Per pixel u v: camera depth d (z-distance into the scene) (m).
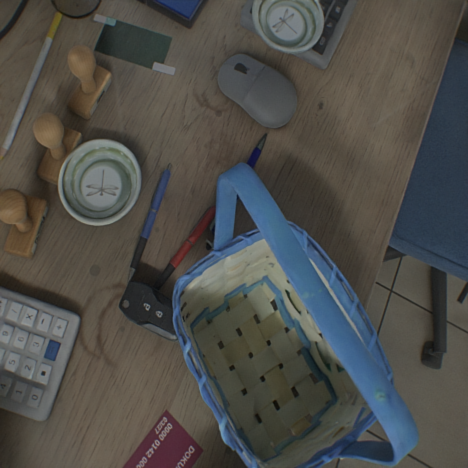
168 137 0.607
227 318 0.535
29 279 0.539
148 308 0.517
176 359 0.523
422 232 0.898
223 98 0.630
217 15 0.671
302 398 0.514
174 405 0.508
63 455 0.486
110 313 0.533
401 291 1.343
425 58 0.672
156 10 0.663
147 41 0.650
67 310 0.520
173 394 0.511
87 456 0.487
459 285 1.360
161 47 0.649
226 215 0.407
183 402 0.509
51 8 0.657
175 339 0.516
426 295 1.345
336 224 0.585
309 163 0.608
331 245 0.576
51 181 0.567
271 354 0.529
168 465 0.489
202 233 0.570
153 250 0.559
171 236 0.566
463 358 1.296
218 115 0.621
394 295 1.338
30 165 0.582
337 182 0.602
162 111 0.618
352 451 0.369
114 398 0.506
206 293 0.489
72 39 0.643
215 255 0.442
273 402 0.515
